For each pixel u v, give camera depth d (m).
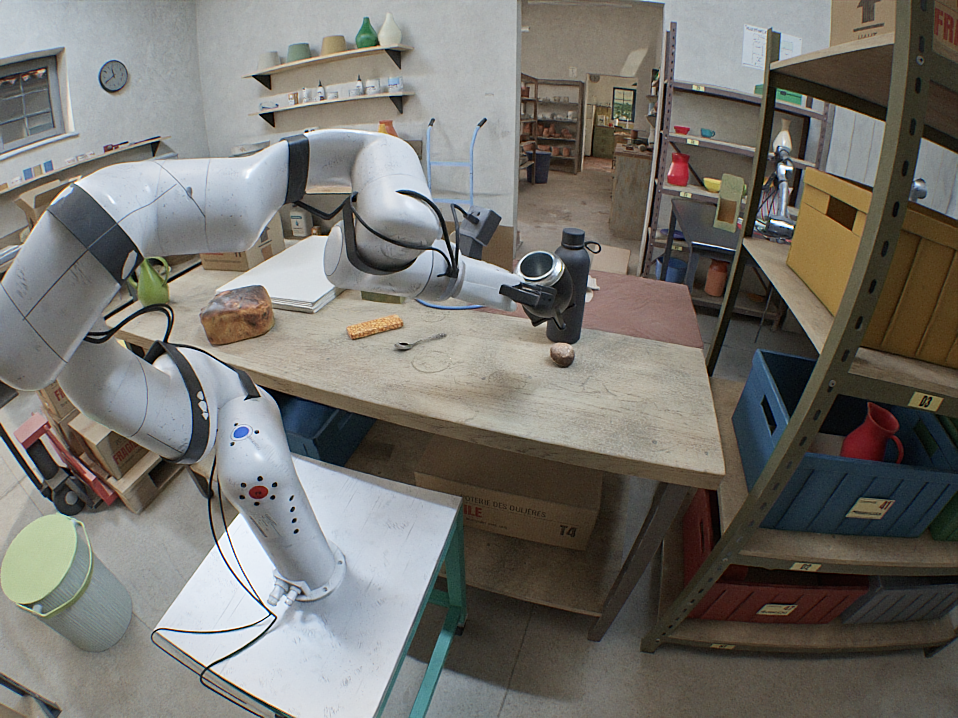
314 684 0.460
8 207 1.865
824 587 0.757
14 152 1.764
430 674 0.817
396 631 0.543
